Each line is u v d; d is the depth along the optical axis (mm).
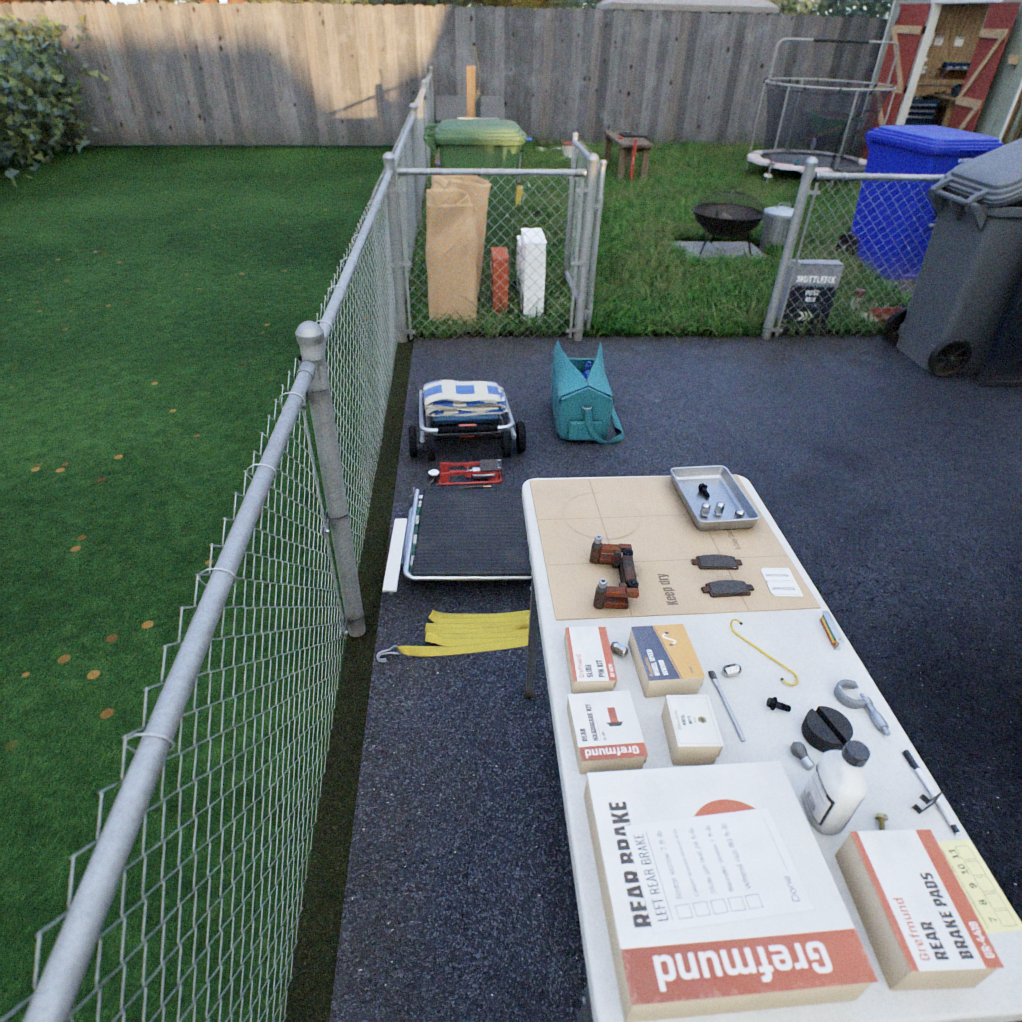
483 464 3032
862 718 1167
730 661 1267
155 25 9324
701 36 9792
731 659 1271
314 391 1729
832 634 1302
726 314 4413
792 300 4385
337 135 10302
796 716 1169
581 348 4270
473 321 4343
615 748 1068
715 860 901
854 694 1208
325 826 1751
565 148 9520
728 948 815
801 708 1182
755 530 1585
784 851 912
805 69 10117
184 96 9865
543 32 9657
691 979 788
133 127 10063
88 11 9179
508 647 2251
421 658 2209
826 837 995
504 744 1955
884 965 847
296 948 1519
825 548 2701
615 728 1098
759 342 4403
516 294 4900
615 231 6298
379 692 2096
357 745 1947
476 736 1975
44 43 9363
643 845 917
